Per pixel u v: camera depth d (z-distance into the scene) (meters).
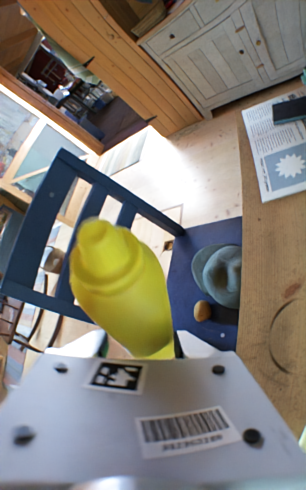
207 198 1.504
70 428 0.062
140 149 2.386
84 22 1.206
